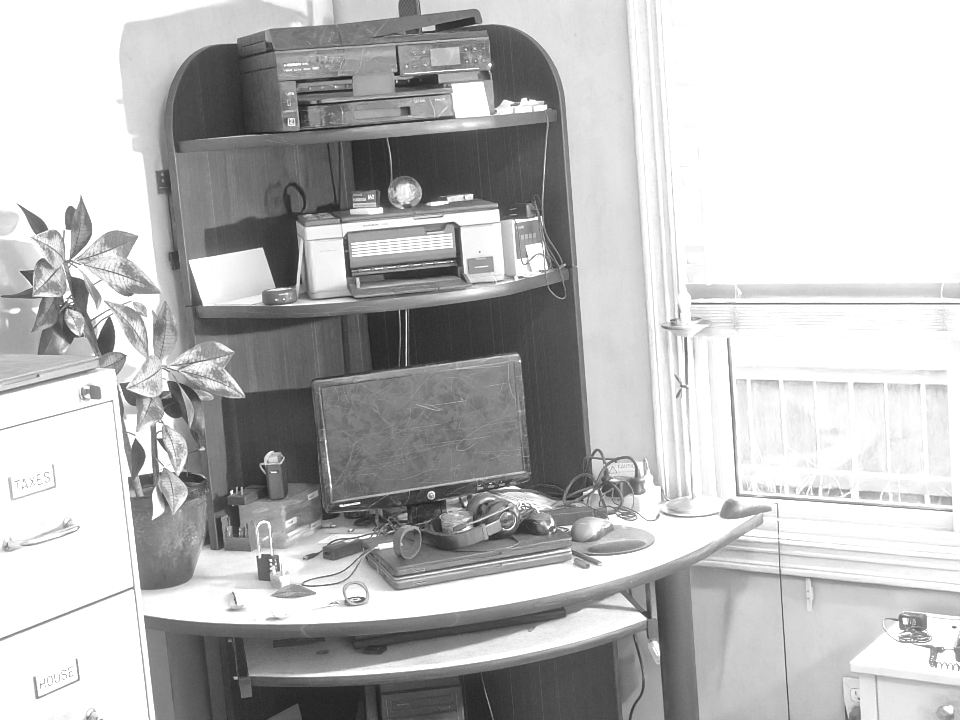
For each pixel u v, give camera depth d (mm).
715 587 3806
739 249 3636
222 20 3807
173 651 3351
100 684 2613
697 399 3802
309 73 3409
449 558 3300
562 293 3802
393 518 3604
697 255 3703
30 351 3362
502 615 3131
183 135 3593
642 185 3714
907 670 3188
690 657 3565
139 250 3605
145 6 3608
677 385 3762
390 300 3469
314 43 3418
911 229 3420
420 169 3965
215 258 3678
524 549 3348
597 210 3809
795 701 3742
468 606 3142
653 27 3643
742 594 3770
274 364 3850
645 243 3734
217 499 3700
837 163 3477
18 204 3159
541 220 3718
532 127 3771
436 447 3689
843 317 3510
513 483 3751
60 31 3413
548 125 3655
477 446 3720
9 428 2457
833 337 3532
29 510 2489
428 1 3970
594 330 3869
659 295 3745
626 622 3353
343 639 3393
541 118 3672
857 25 3418
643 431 3842
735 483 3841
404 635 3337
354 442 3627
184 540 3404
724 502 3638
